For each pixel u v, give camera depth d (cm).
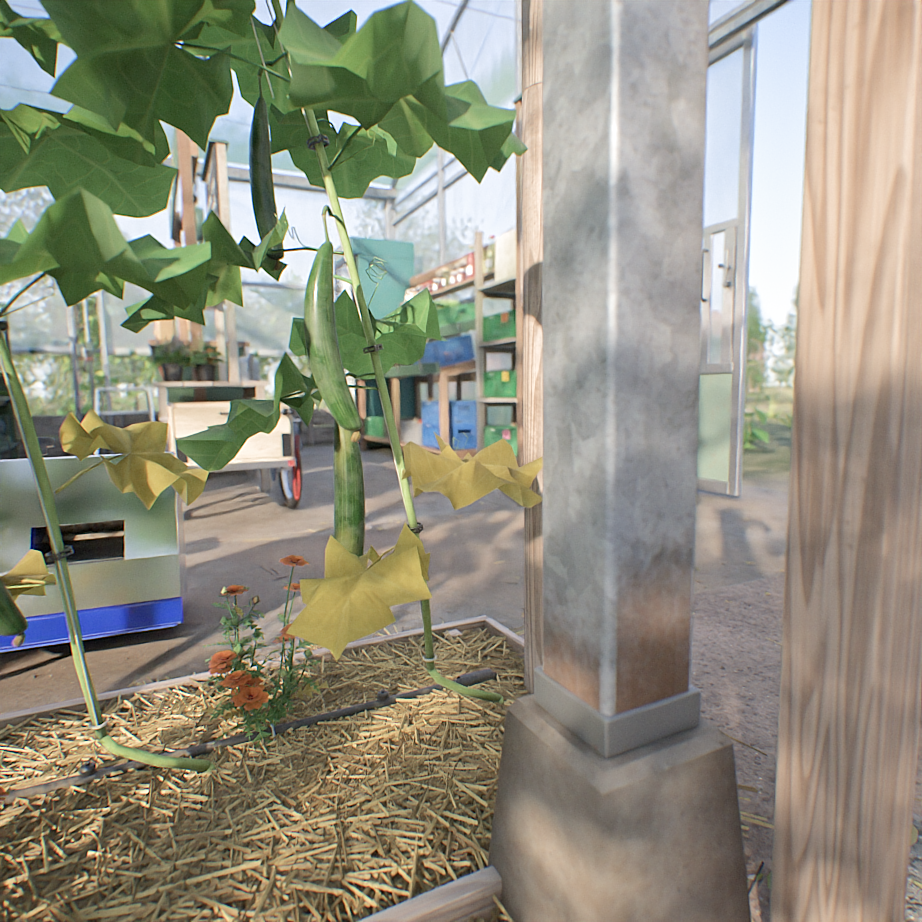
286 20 53.3
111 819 71.3
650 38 46.0
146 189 86.2
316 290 69.5
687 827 52.0
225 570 192.0
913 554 47.2
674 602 52.8
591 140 47.6
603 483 49.0
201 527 254.3
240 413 79.1
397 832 68.8
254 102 95.9
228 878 62.3
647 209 47.4
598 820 48.2
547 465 56.0
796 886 53.7
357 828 69.9
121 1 55.3
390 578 73.9
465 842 67.7
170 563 128.2
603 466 48.9
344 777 78.5
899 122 42.5
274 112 81.9
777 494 309.8
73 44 52.3
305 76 58.8
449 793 74.7
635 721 51.4
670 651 53.0
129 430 86.8
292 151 94.8
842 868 49.8
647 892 50.0
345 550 80.2
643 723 51.8
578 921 50.2
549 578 56.9
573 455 52.3
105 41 55.8
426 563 76.6
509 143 64.7
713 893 53.5
